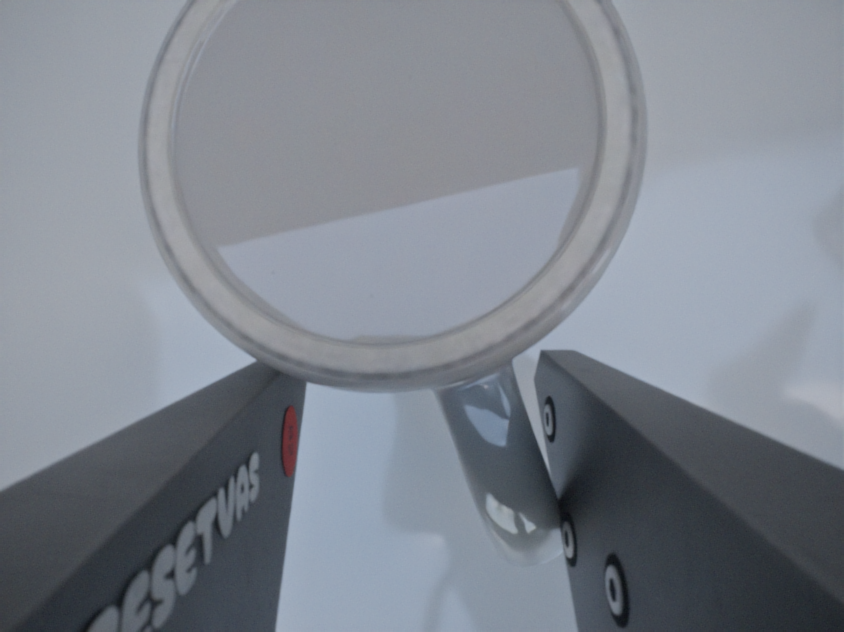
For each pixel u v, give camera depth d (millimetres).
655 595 62
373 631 179
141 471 57
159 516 52
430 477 181
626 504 70
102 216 202
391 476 183
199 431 69
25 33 212
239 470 75
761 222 176
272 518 93
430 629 177
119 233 201
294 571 184
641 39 185
